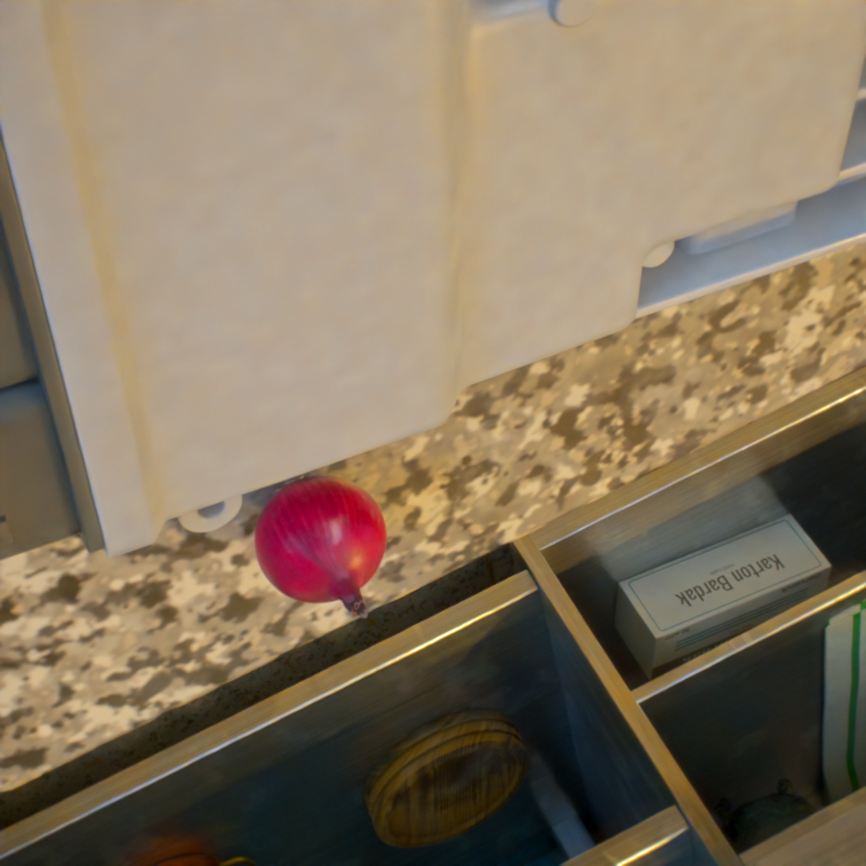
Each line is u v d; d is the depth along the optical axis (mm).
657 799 1687
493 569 2082
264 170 195
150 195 191
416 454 311
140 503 222
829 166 249
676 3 213
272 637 331
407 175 206
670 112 226
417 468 314
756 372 341
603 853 1579
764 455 1887
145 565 300
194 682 331
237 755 1749
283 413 226
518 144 218
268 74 186
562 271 239
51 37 169
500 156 218
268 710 1742
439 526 330
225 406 220
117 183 188
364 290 216
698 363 330
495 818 2106
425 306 223
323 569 284
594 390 321
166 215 194
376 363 227
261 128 191
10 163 177
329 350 221
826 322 339
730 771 1910
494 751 1896
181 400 216
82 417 207
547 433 324
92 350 200
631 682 2121
